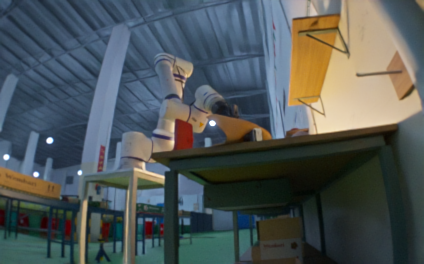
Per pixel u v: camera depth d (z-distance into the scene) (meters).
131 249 0.958
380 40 0.643
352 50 0.902
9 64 10.090
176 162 0.799
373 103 0.791
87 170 5.457
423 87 0.330
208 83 12.147
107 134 6.152
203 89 1.120
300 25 1.008
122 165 1.311
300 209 3.035
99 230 5.189
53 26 8.066
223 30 8.625
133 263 0.942
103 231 6.912
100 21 8.098
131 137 1.384
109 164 27.422
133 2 7.277
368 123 0.862
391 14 0.386
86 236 2.419
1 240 2.433
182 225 10.448
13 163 23.822
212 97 1.048
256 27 8.345
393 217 0.560
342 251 1.301
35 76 11.584
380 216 0.778
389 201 0.591
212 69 11.108
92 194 5.219
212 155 0.776
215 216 17.398
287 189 1.129
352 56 0.916
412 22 0.340
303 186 1.629
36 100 14.343
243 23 8.209
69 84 12.268
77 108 15.740
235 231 1.902
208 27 8.514
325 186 1.475
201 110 1.120
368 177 0.902
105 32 8.674
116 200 16.813
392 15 0.383
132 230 0.997
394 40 0.402
